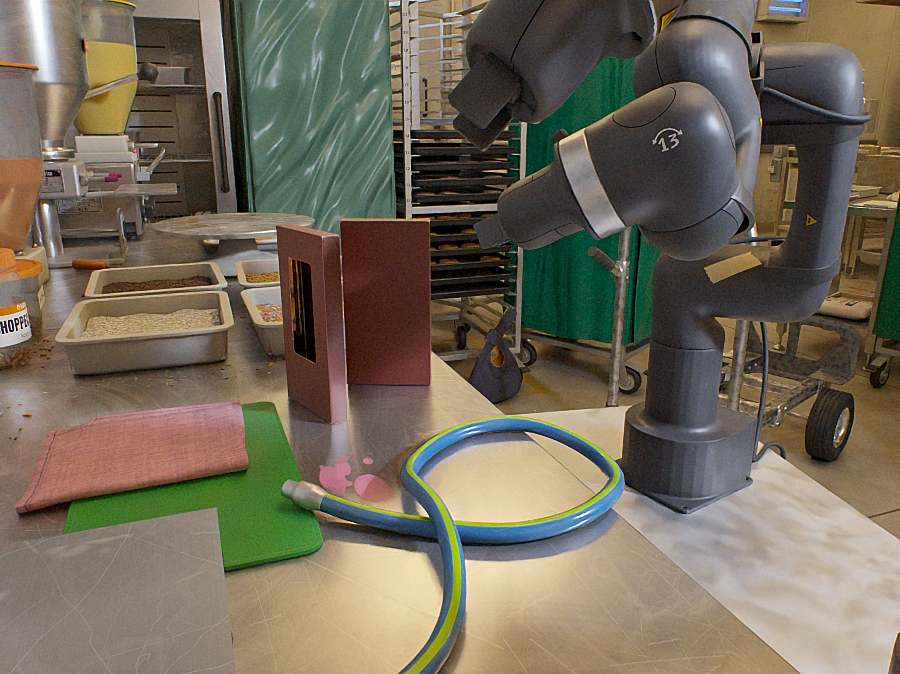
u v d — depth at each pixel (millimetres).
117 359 719
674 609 374
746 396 3106
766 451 915
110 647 157
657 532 733
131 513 459
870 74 7762
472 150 2866
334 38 2535
